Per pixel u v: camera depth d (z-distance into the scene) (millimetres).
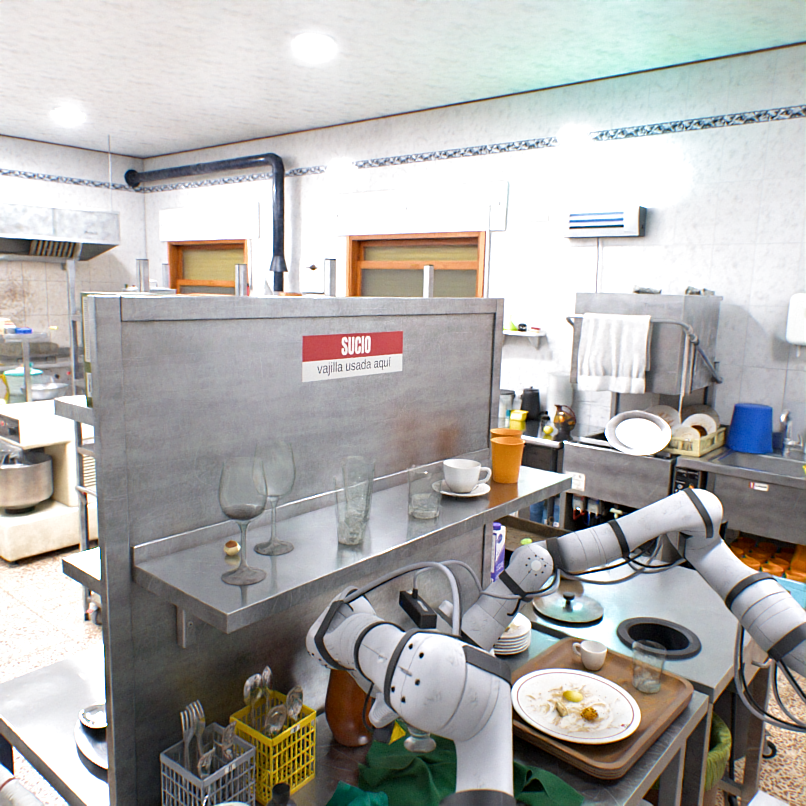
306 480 1422
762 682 2229
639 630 1984
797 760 2776
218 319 1211
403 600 1276
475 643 1253
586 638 1894
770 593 1155
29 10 3934
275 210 6890
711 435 4193
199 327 1189
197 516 1234
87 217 7187
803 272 4214
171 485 1187
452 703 675
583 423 5238
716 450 4245
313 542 1265
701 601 2142
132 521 1141
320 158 6704
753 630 1154
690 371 4070
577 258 5130
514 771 1326
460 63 4643
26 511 4493
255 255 7477
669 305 3986
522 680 1601
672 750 1475
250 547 1233
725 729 1951
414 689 683
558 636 1935
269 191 7224
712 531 1270
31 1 3804
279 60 4685
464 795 629
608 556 1280
